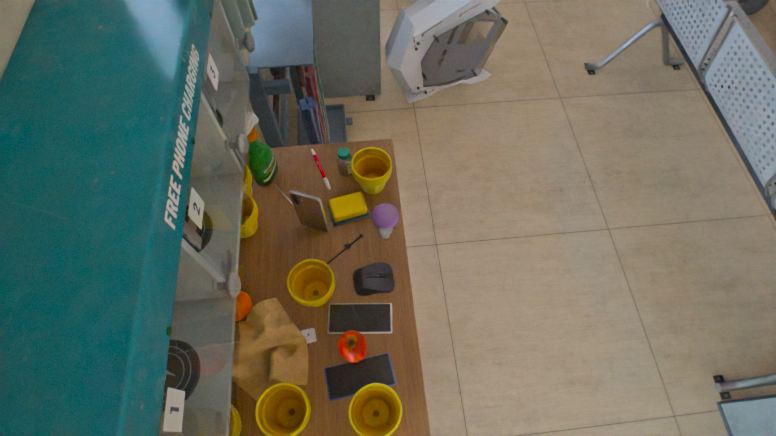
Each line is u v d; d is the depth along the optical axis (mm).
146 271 385
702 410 1590
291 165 1182
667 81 2339
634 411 1589
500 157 2102
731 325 1735
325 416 899
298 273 968
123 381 340
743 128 1483
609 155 2112
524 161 2092
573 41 2473
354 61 2062
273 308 962
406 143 2136
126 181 425
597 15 2578
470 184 2031
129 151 441
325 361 950
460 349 1690
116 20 531
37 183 423
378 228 1025
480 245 1891
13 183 423
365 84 2203
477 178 2047
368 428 862
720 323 1739
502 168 2073
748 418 1464
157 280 402
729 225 1942
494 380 1638
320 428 889
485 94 2284
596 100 2272
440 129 2177
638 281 1819
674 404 1600
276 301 980
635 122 2207
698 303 1776
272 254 1063
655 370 1656
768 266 1852
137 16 535
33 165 433
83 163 434
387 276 1027
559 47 2450
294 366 942
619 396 1613
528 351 1687
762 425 1409
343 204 1082
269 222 1103
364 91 2247
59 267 383
